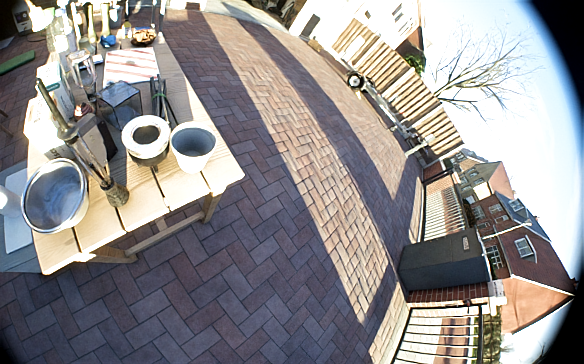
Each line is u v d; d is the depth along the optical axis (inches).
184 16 75.75
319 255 47.02
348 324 40.95
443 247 51.53
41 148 5.91
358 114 122.39
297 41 156.28
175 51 55.57
